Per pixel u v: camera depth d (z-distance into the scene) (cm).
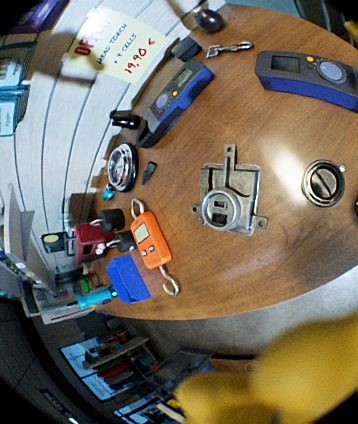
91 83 26.1
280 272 18.1
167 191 31.7
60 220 59.5
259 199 19.9
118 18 12.5
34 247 65.2
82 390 132.2
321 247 14.3
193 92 23.2
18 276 82.5
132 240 38.8
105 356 180.3
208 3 13.1
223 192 19.8
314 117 13.0
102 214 40.9
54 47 10.9
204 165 24.7
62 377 130.5
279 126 16.5
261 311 101.8
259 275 20.3
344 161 11.4
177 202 30.1
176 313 34.0
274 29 10.8
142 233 34.2
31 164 32.4
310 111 13.1
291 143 15.9
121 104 36.3
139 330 272.8
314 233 15.0
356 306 45.7
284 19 8.1
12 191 31.1
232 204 20.1
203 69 19.0
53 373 121.6
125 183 39.8
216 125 22.9
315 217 14.8
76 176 50.1
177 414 41.0
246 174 19.6
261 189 19.5
